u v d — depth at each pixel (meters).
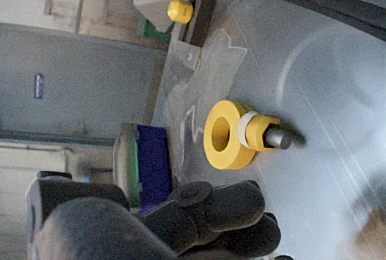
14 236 2.882
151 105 2.971
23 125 2.458
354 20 0.085
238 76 0.198
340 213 0.107
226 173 0.203
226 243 0.080
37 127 2.537
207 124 0.205
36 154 2.515
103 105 2.737
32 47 2.144
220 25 0.231
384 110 0.092
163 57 2.740
